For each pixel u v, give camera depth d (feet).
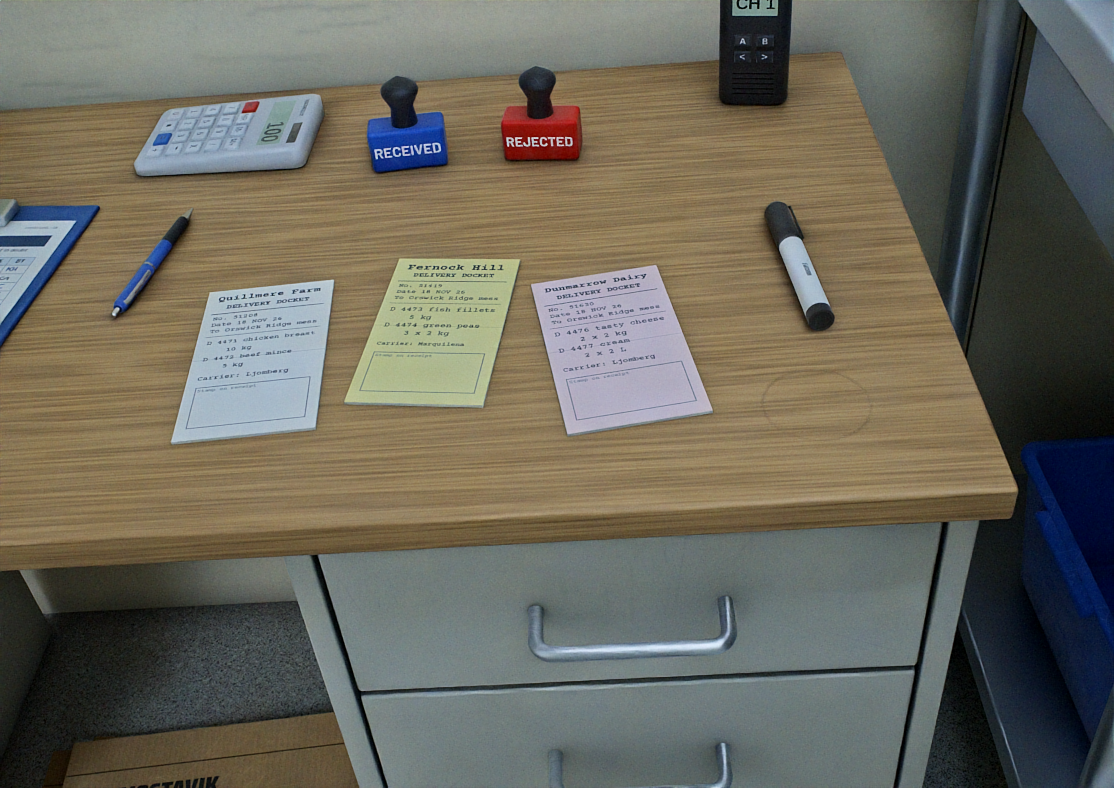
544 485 2.303
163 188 3.273
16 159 3.463
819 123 3.276
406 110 3.158
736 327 2.627
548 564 2.432
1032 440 4.711
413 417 2.481
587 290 2.761
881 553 2.412
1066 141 3.183
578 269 2.838
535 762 2.888
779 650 2.612
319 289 2.843
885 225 2.882
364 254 2.954
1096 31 2.412
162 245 2.996
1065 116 3.180
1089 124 3.026
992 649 3.956
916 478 2.244
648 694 2.714
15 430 2.544
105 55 3.676
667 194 3.059
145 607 5.352
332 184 3.222
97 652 5.193
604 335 2.630
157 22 3.609
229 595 5.301
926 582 2.469
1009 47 3.362
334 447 2.429
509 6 3.579
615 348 2.593
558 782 2.791
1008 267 4.185
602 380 2.515
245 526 2.280
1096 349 4.419
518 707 2.745
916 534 2.377
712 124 3.315
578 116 3.183
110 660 5.155
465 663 2.640
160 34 3.633
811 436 2.351
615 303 2.715
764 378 2.492
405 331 2.694
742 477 2.280
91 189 3.298
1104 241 2.975
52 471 2.438
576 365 2.559
